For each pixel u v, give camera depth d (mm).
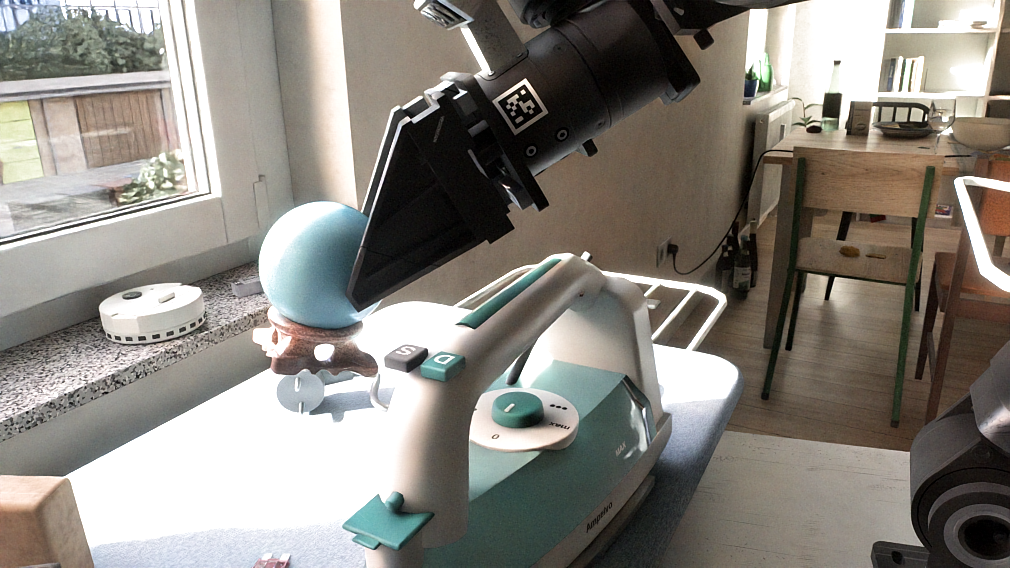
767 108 4177
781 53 4482
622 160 2070
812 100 4762
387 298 1166
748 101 3482
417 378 297
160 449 497
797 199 2128
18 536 342
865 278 2165
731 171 3491
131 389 775
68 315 830
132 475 467
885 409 2249
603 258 2046
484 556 312
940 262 2204
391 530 281
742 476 569
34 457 689
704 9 376
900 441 2069
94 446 745
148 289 844
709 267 3350
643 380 434
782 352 2677
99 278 838
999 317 1937
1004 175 1806
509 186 359
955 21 3947
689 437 498
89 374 707
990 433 320
